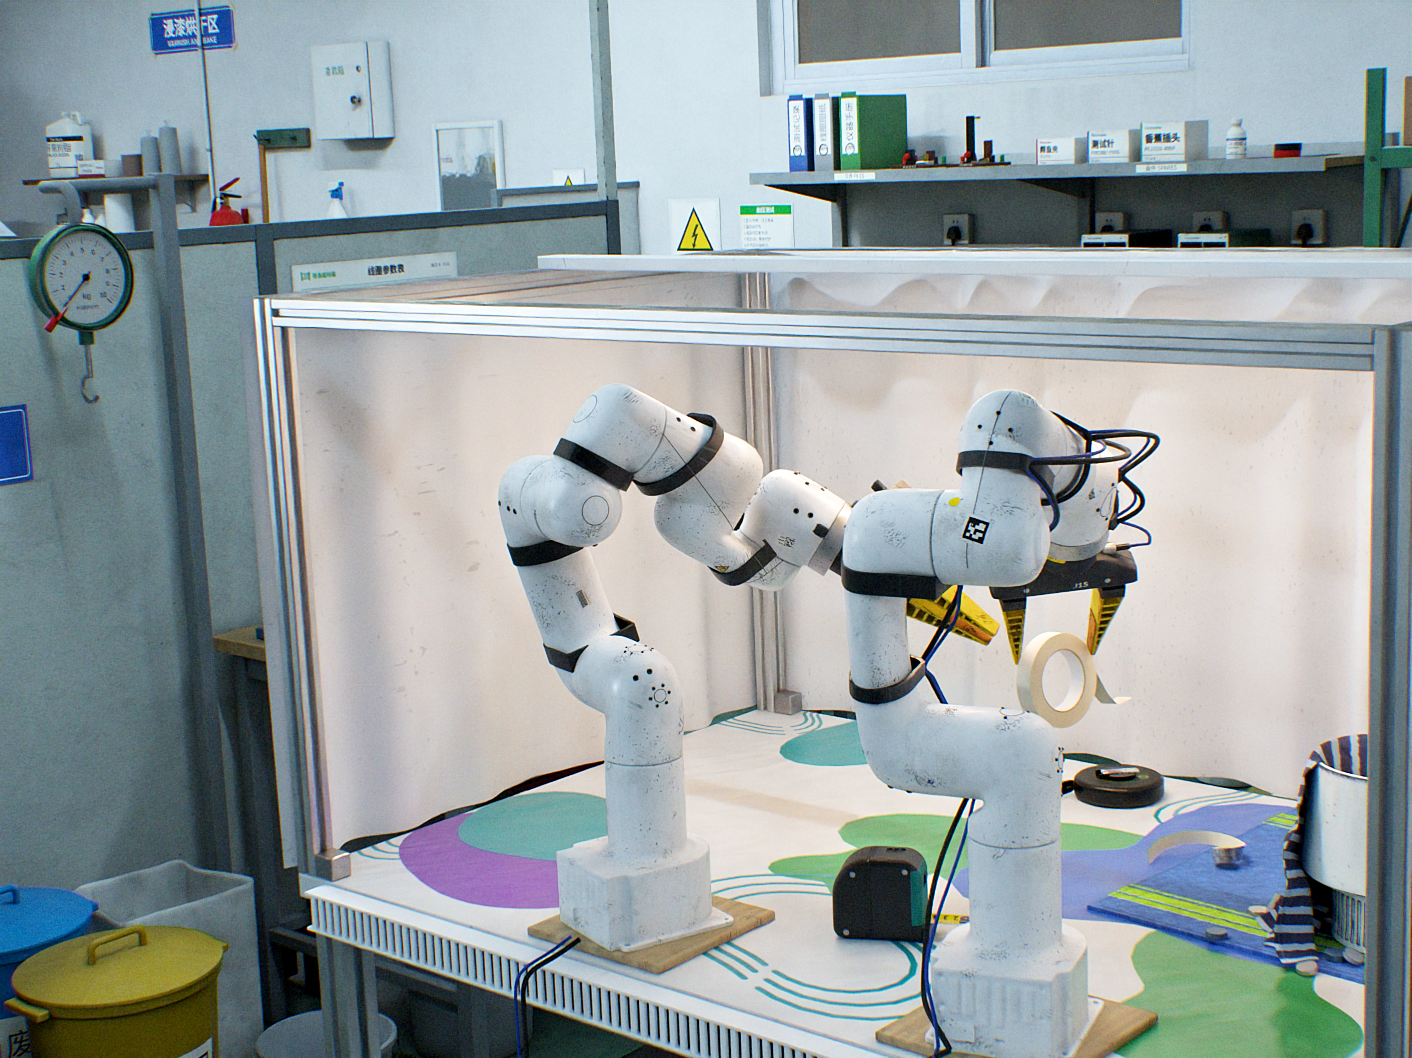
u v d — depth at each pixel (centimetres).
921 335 170.1
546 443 262.9
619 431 201.5
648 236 702.5
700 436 206.7
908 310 273.4
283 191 821.9
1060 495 184.6
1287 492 243.2
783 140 659.4
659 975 202.9
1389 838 150.7
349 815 246.4
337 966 236.1
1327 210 543.8
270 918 397.9
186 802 391.6
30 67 919.2
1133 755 261.0
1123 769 251.4
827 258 227.6
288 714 232.9
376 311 212.3
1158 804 247.9
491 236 437.5
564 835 245.3
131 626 379.2
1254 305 243.4
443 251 427.8
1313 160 501.2
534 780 428.1
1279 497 244.4
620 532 273.3
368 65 763.2
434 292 241.2
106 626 375.2
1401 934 150.6
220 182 846.5
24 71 922.7
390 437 242.7
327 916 229.1
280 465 226.6
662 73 687.1
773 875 229.1
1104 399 258.5
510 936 214.5
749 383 287.4
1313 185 545.3
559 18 712.6
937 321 168.0
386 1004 409.7
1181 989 194.8
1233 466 248.7
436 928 218.4
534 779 428.8
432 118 760.8
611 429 201.3
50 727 368.4
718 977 201.8
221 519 392.0
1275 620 247.1
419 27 757.5
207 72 840.4
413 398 246.7
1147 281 250.5
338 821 243.8
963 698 279.4
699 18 673.4
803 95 651.6
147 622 381.7
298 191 816.0
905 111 614.2
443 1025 379.7
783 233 664.9
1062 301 258.7
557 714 269.4
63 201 919.7
